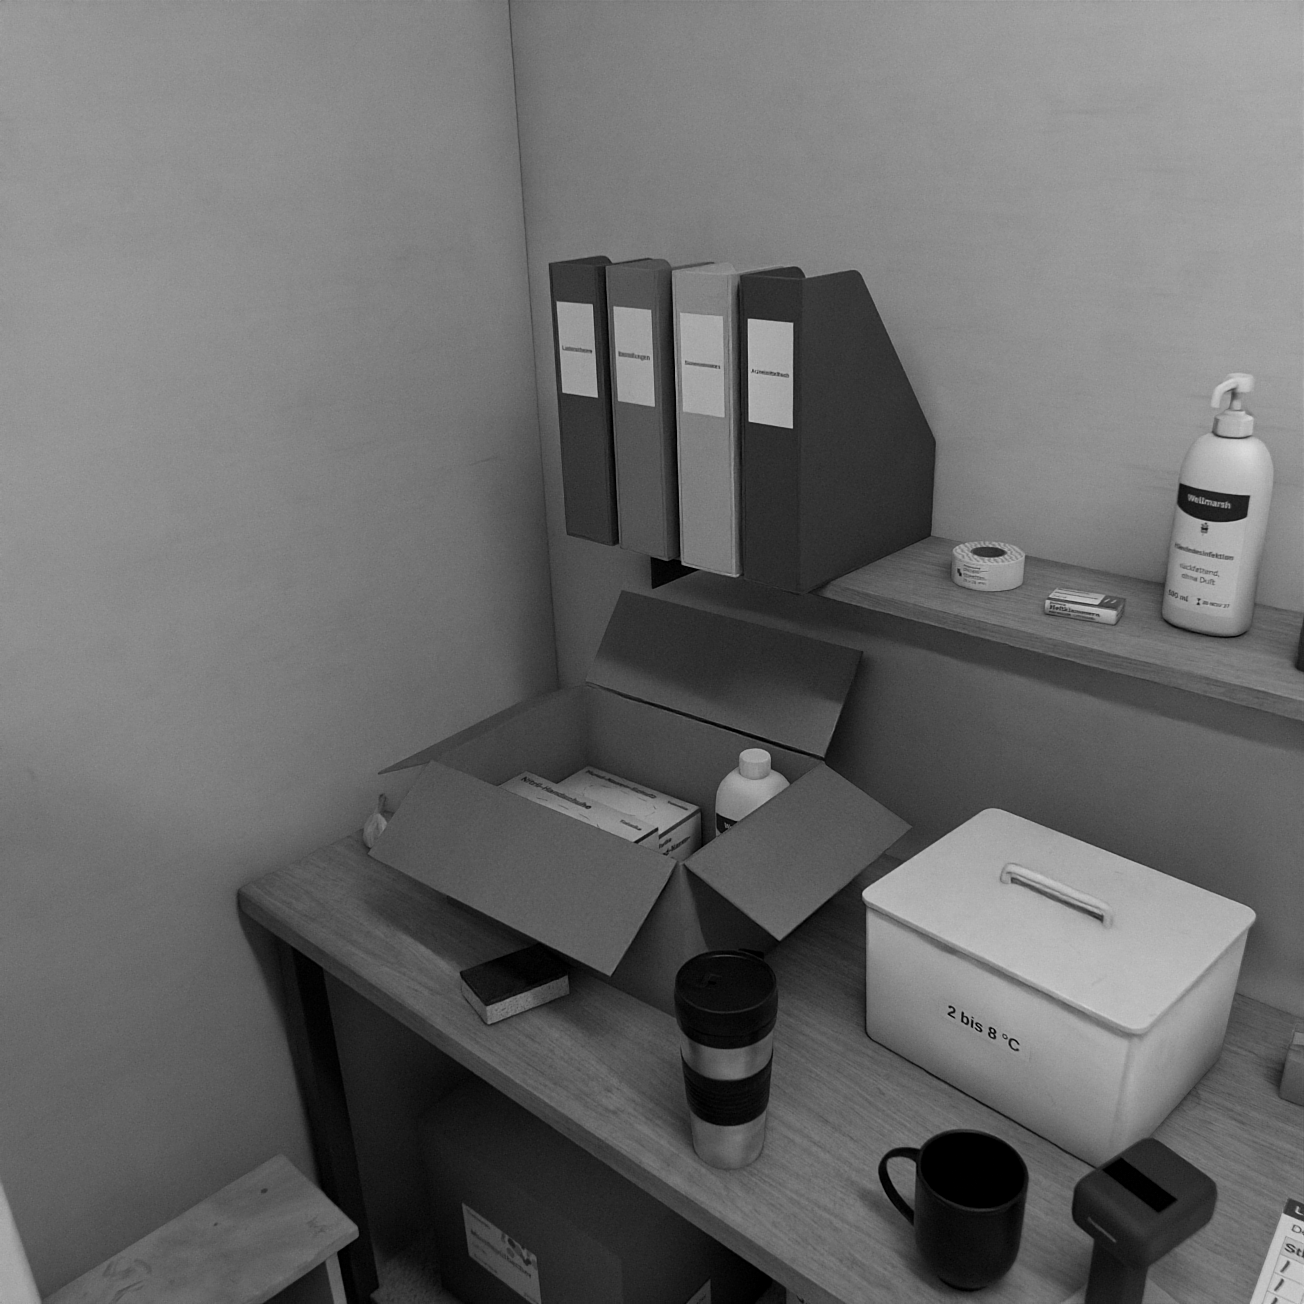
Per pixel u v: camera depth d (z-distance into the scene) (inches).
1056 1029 44.01
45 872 56.88
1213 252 44.99
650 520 54.70
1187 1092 47.69
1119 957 44.88
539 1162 66.71
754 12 54.59
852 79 52.46
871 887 49.59
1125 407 49.01
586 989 55.42
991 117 48.96
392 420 64.99
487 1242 69.53
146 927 61.44
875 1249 42.08
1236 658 43.12
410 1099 78.17
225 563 59.90
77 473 53.64
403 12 59.70
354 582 65.69
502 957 55.76
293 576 62.87
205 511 58.48
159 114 52.47
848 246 55.14
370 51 58.93
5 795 54.67
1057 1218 42.91
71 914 58.32
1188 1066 46.75
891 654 60.61
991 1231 38.34
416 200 62.82
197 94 53.44
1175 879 49.21
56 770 56.13
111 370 53.64
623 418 53.90
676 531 54.71
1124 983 43.55
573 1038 52.48
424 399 66.16
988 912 47.73
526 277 69.23
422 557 68.62
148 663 58.20
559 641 77.65
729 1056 43.02
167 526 57.27
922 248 52.76
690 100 58.36
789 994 54.56
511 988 53.58
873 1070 50.01
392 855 56.28
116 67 50.72
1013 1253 39.39
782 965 56.43
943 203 51.48
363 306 62.07
